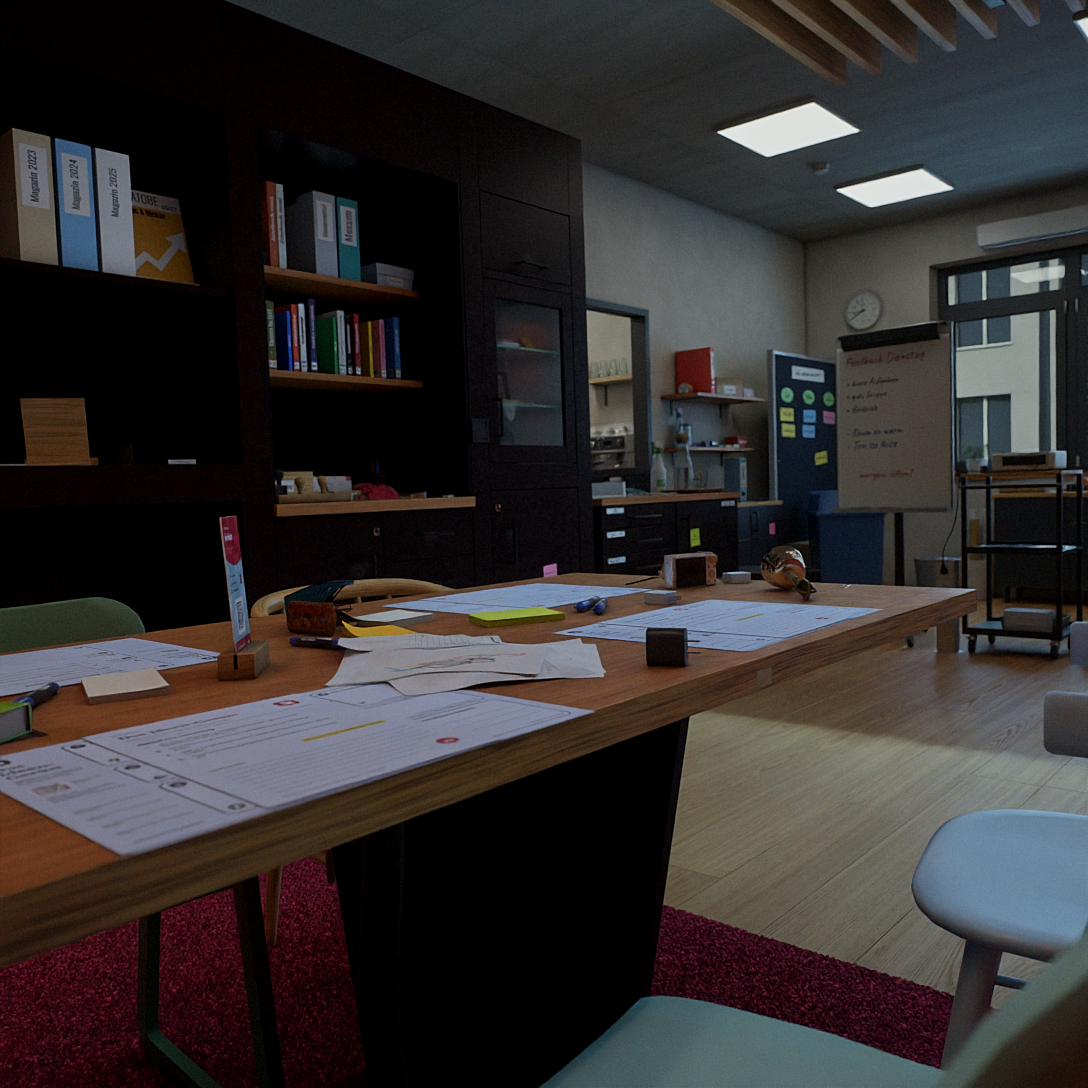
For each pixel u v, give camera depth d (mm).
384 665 1106
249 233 2693
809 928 2043
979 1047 275
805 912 2119
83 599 1553
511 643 1258
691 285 6946
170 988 1853
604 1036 860
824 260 8151
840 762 3229
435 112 3207
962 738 3470
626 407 7650
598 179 6118
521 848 1297
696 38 4405
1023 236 6987
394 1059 1256
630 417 7631
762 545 6930
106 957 1993
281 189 3039
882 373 5528
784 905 2158
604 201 6168
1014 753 3262
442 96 3229
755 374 7663
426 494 3223
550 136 3644
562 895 1253
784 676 1142
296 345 3090
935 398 5311
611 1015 1212
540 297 3617
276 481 2855
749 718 3872
